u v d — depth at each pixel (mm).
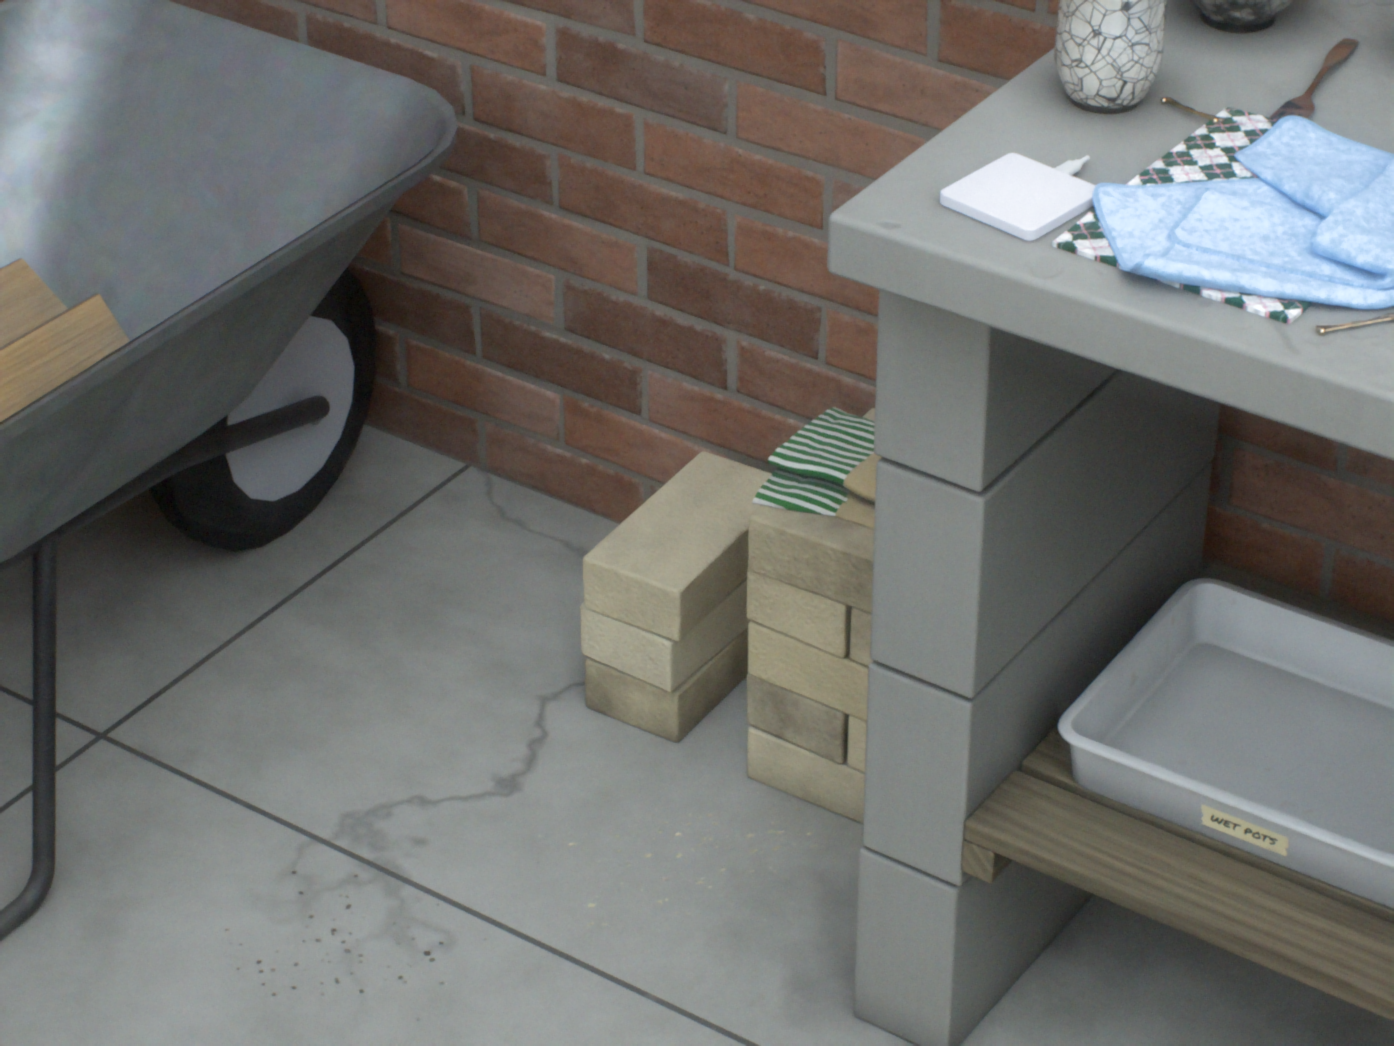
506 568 3438
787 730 3074
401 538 3486
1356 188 2295
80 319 2984
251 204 3172
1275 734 2737
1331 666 2789
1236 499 2988
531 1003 2869
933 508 2498
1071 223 2296
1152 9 2385
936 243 2272
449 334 3520
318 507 3537
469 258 3442
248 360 2987
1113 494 2691
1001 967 2842
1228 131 2407
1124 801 2657
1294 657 2807
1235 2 2521
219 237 3174
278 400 3366
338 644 3323
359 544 3477
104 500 2944
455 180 3399
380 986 2888
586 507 3522
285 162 3172
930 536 2514
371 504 3542
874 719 2650
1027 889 2832
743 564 3184
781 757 3094
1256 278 2195
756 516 2956
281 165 3173
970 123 2428
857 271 2318
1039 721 2719
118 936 2945
